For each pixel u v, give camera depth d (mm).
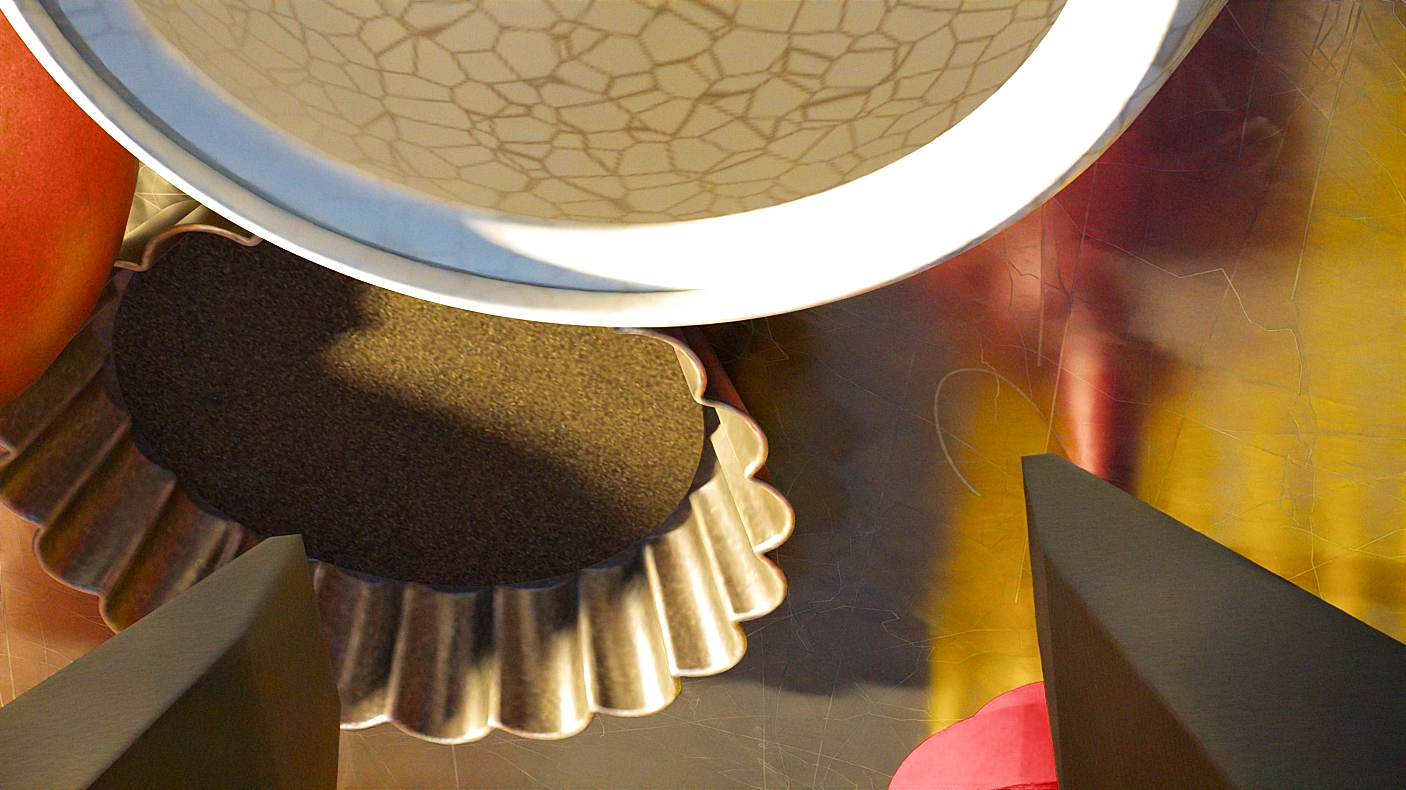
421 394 413
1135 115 256
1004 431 408
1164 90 364
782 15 322
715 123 310
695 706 457
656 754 467
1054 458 150
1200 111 366
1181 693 115
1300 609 123
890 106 305
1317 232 378
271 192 272
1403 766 105
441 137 301
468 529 431
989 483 416
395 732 470
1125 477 412
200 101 266
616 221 291
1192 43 257
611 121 311
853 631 441
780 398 408
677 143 307
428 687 440
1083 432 407
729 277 275
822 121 306
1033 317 393
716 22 322
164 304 406
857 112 306
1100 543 136
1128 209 378
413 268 275
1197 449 407
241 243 371
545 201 294
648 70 318
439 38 317
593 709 429
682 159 304
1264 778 106
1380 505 411
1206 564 131
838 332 399
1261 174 372
